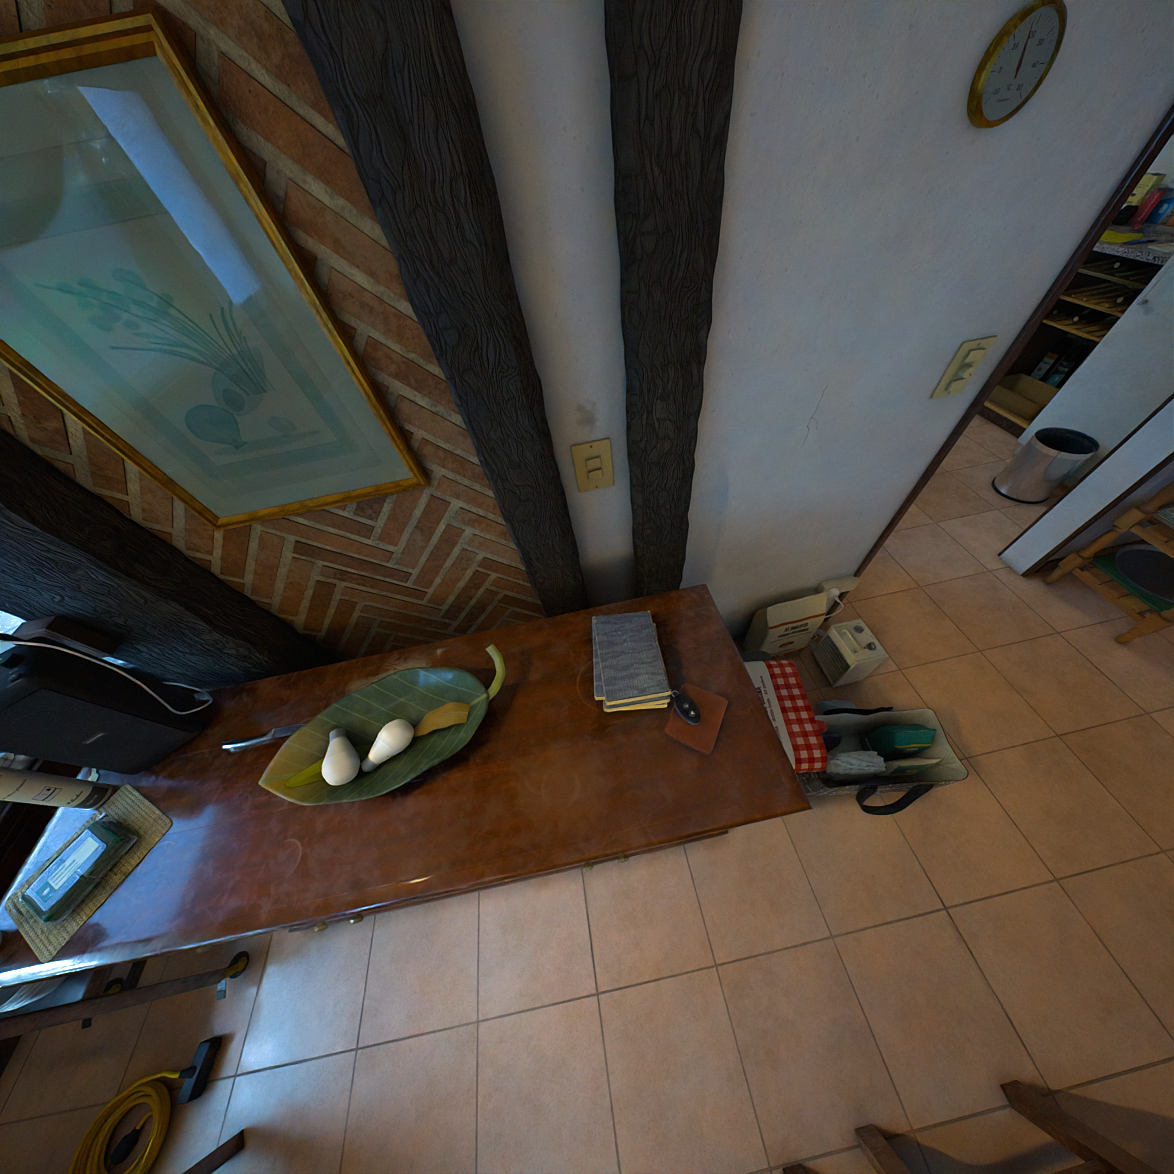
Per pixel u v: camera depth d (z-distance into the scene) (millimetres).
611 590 1232
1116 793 1189
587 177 499
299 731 702
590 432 786
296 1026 1088
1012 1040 918
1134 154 578
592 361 679
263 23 366
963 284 687
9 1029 726
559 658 835
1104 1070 872
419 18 326
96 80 366
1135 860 1088
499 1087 974
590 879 1222
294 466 704
